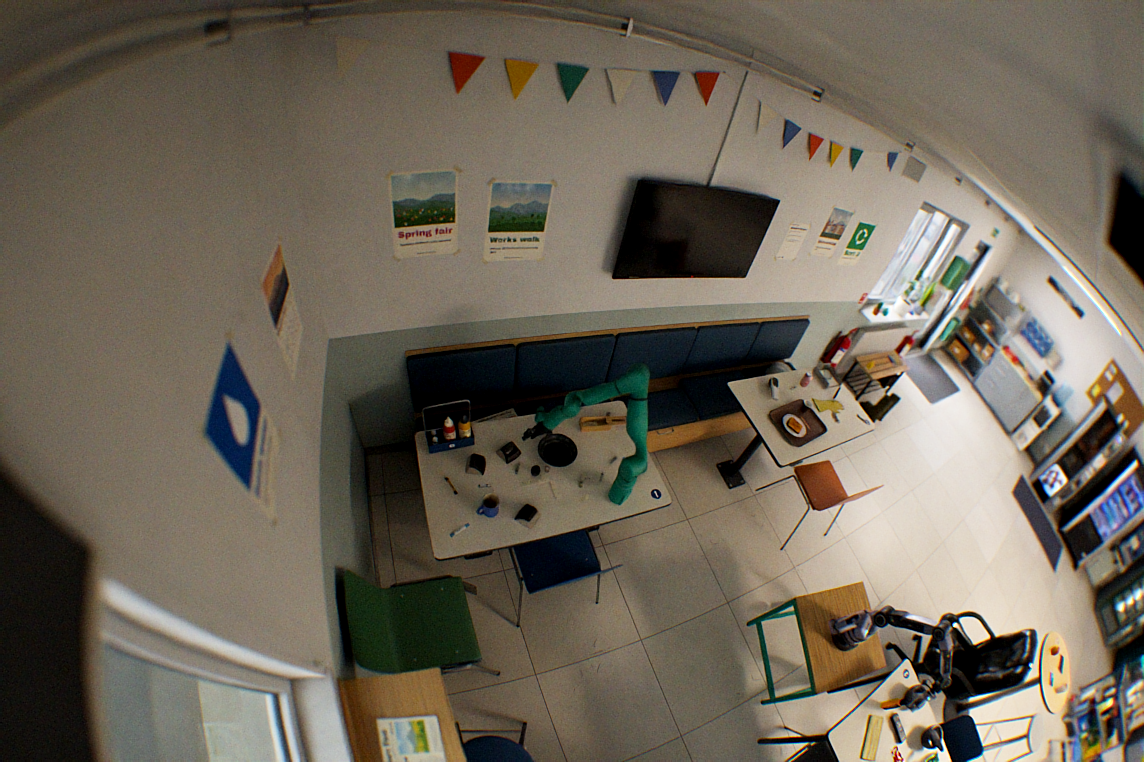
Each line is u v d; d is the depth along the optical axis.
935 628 1.232
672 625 2.310
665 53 1.446
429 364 2.278
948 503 3.313
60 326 0.235
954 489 3.467
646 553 2.631
